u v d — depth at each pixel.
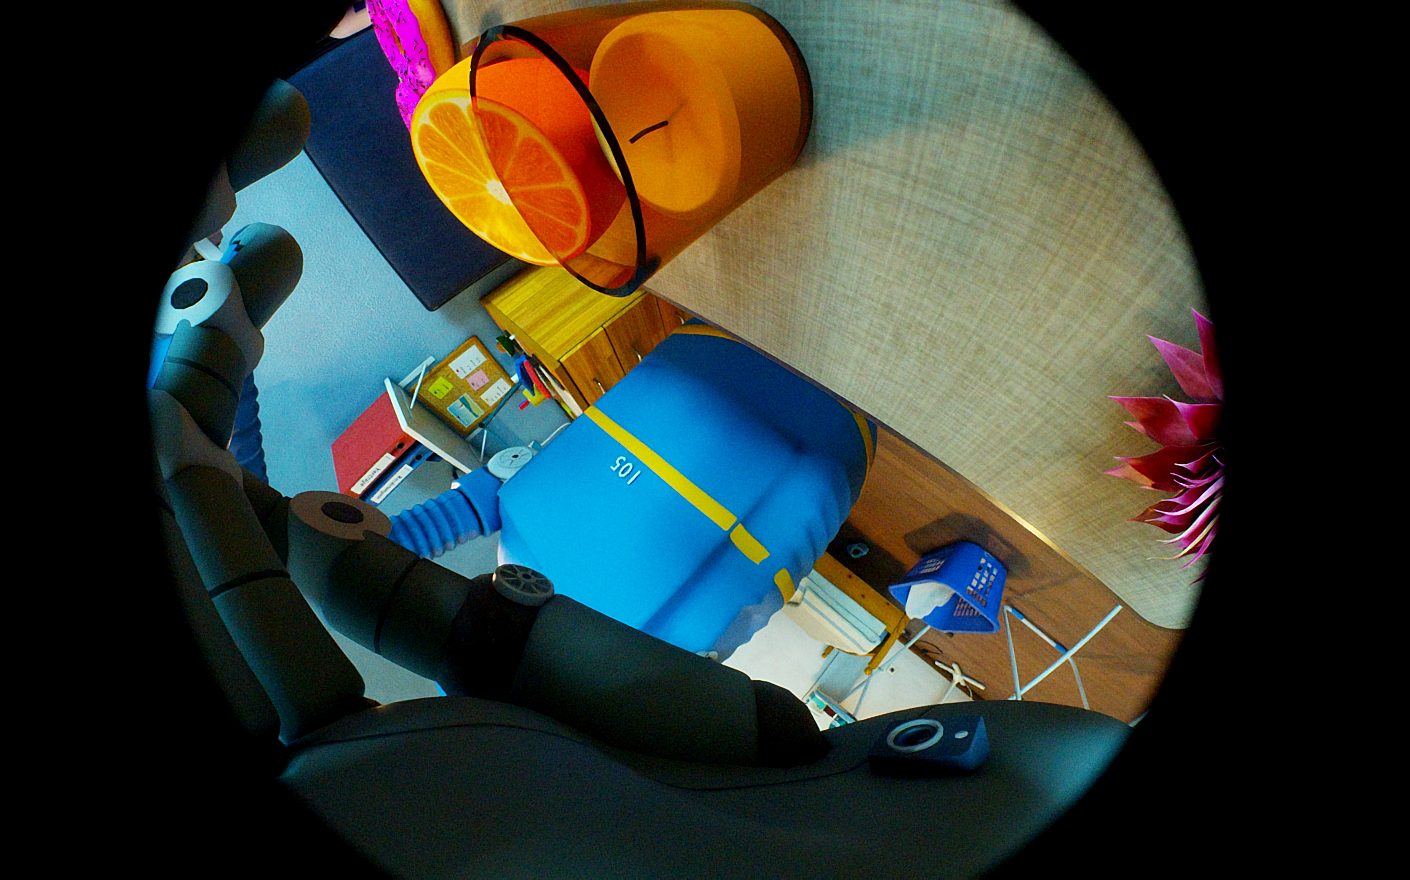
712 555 0.392
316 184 0.625
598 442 0.548
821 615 1.852
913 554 1.676
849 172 0.092
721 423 0.476
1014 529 1.011
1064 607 0.987
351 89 0.490
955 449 0.136
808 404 0.454
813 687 2.632
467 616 0.072
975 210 0.073
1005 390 0.101
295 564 0.061
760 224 0.133
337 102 0.489
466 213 0.147
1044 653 1.243
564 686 0.066
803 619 2.319
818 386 0.182
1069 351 0.075
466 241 0.950
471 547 1.914
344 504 0.080
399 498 1.386
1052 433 0.094
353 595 0.064
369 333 0.973
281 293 0.067
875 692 2.511
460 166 0.117
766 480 0.416
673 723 0.064
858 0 0.052
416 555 0.078
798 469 0.427
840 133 0.085
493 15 0.122
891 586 1.535
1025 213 0.064
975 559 1.186
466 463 1.245
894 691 2.481
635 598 0.374
